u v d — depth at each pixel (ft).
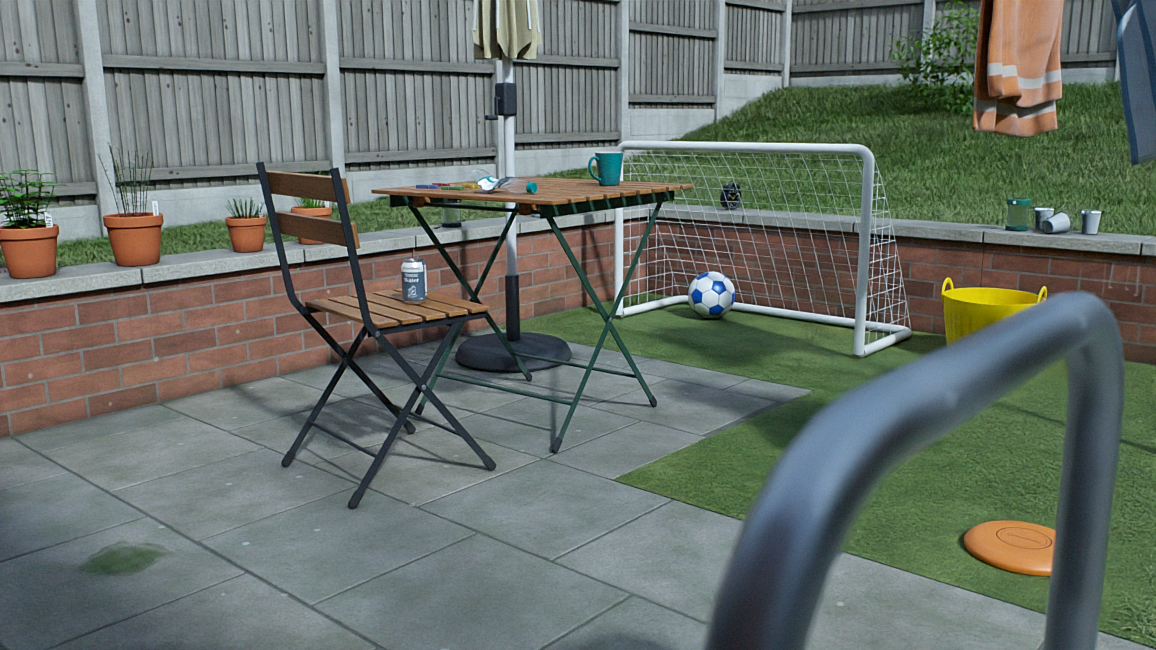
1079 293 2.694
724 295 14.450
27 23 17.860
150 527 7.395
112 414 10.215
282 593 6.379
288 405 10.493
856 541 7.055
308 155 22.654
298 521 7.480
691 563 6.747
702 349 12.894
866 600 6.214
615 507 7.713
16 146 18.017
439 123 25.487
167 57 19.746
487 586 6.434
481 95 26.463
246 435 9.518
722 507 7.697
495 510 7.669
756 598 1.490
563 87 28.859
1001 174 24.364
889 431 1.672
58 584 6.500
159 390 10.594
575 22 28.860
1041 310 2.447
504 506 7.747
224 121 20.995
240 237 11.248
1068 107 29.248
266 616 6.064
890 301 14.066
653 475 8.383
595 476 8.377
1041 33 8.954
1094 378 2.939
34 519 7.551
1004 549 6.709
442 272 13.430
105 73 19.010
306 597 6.297
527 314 14.833
